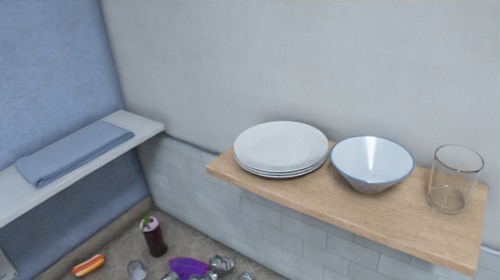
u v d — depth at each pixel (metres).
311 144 0.684
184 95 0.969
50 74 0.948
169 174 1.236
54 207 1.065
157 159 1.239
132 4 0.920
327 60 0.645
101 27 1.049
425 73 0.541
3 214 0.708
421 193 0.553
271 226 1.002
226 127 0.923
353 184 0.545
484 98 0.496
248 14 0.704
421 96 0.564
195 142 1.046
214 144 0.992
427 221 0.495
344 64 0.627
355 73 0.622
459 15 0.464
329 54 0.636
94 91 1.093
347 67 0.626
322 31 0.622
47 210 1.044
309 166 0.612
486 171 0.546
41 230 1.039
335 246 0.872
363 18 0.562
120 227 1.311
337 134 0.713
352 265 0.867
